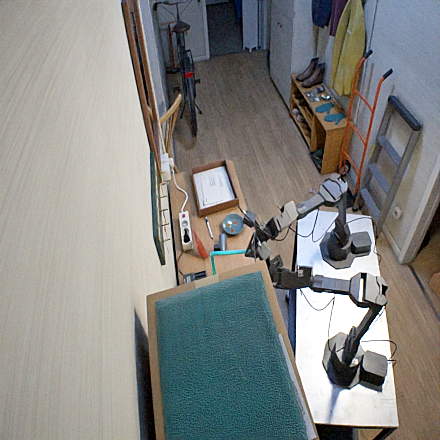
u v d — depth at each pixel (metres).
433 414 1.879
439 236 2.769
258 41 5.101
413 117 2.097
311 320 1.429
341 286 1.025
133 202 0.719
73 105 0.375
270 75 4.328
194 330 0.516
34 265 0.228
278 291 2.459
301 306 1.471
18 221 0.212
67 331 0.269
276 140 3.580
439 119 1.893
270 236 1.205
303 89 3.332
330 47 3.126
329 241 1.609
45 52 0.294
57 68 0.328
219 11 6.315
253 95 4.173
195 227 1.659
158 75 2.623
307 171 3.272
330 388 1.249
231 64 4.742
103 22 0.608
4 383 0.162
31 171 0.243
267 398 0.454
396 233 2.606
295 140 3.583
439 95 1.850
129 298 0.535
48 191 0.274
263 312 0.537
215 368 0.481
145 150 1.080
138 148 0.919
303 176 3.227
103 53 0.584
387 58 2.298
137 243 0.692
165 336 0.512
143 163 0.984
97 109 0.497
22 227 0.217
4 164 0.200
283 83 3.860
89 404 0.284
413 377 2.035
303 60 3.509
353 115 2.951
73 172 0.351
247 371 0.478
